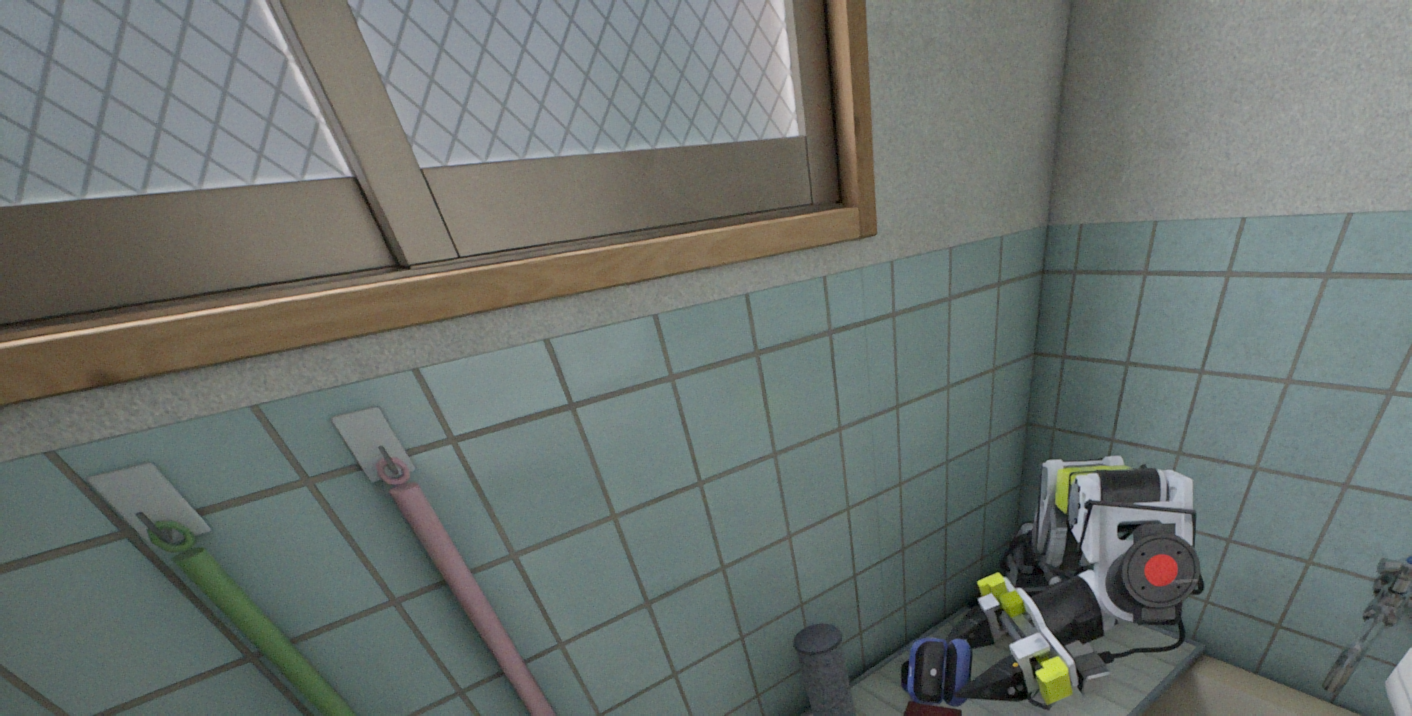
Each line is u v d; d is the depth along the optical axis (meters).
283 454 0.404
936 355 0.759
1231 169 0.628
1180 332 0.737
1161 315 0.743
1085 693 0.550
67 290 0.349
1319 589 0.767
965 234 0.703
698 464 0.609
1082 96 0.690
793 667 0.846
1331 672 0.647
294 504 0.419
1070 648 0.551
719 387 0.587
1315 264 0.618
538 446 0.504
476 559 0.512
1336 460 0.687
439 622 0.515
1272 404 0.705
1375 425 0.647
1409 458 0.640
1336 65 0.542
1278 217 0.620
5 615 0.356
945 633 1.000
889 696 0.893
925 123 0.606
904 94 0.578
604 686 0.653
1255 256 0.649
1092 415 0.871
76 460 0.348
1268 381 0.697
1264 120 0.593
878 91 0.560
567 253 0.459
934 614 1.026
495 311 0.445
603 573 0.594
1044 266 0.816
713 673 0.751
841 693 0.750
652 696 0.703
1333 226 0.594
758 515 0.687
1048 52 0.665
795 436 0.672
